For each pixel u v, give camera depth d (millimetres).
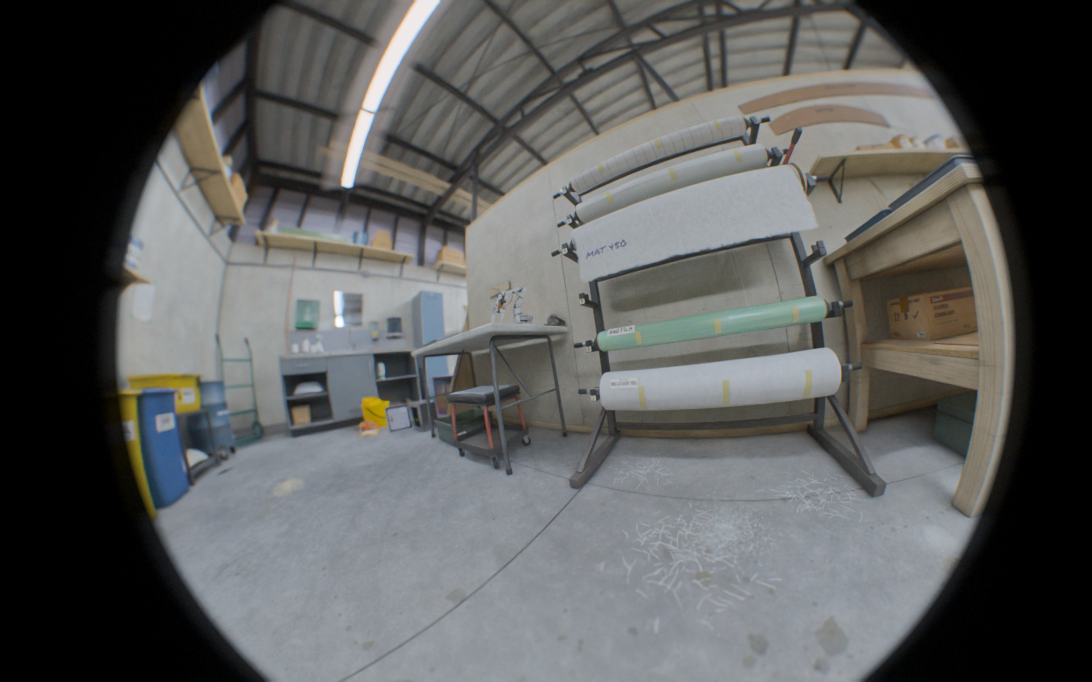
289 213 1213
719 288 866
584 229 814
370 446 1170
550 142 2481
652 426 979
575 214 983
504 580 332
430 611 209
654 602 236
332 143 978
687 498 546
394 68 596
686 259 946
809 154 448
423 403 1629
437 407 2052
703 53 936
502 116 1837
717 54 900
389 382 2459
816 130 368
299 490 463
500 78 1334
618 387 831
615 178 1013
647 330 811
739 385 573
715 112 682
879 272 275
